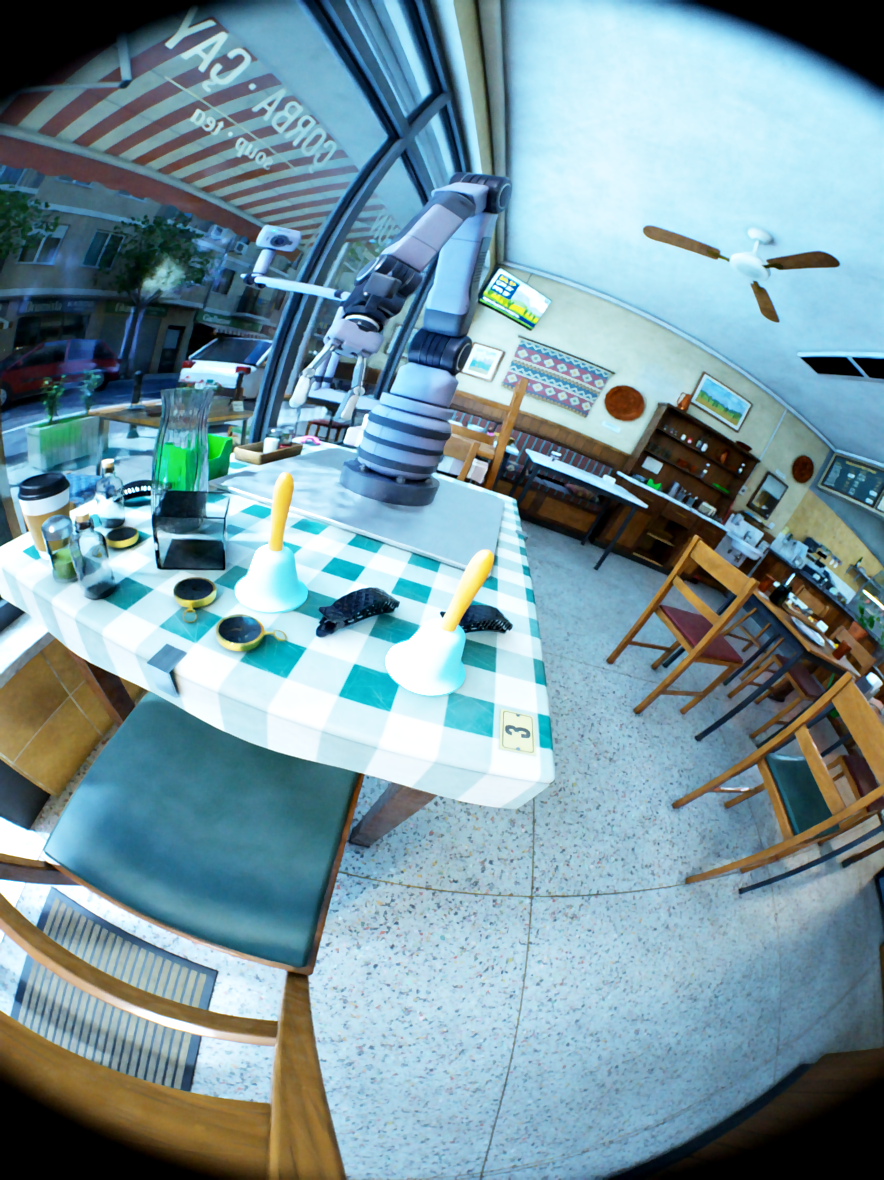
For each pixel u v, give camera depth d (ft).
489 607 1.328
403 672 1.032
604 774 3.654
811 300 2.498
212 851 0.974
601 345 8.814
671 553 11.356
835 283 1.551
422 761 0.853
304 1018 0.284
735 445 9.190
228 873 0.917
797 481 9.881
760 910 1.785
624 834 2.921
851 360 3.190
